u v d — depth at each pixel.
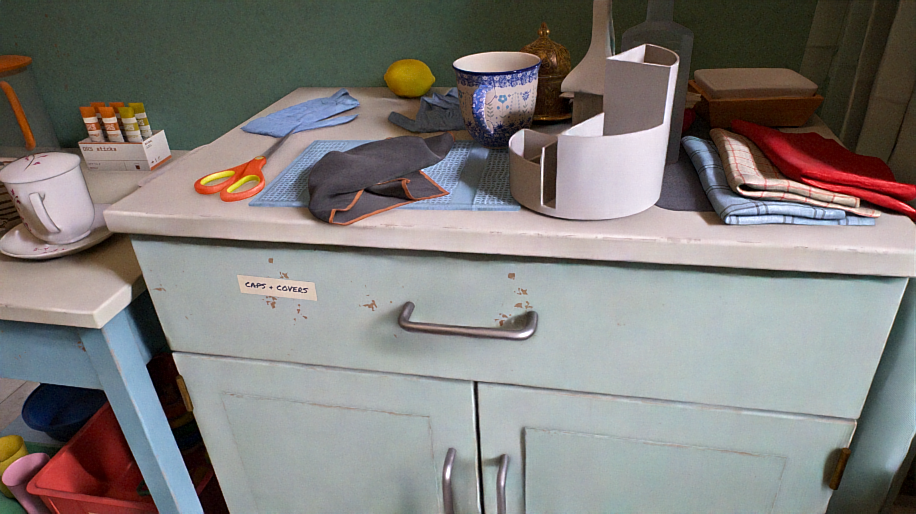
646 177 0.527
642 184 0.528
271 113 0.841
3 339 0.754
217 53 1.005
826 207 0.508
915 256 0.468
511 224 0.540
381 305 0.617
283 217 0.579
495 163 0.657
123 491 1.152
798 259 0.488
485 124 0.631
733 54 0.847
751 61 0.846
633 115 0.529
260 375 0.705
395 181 0.620
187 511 0.868
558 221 0.540
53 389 1.348
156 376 1.281
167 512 0.859
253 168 0.671
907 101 0.595
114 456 1.170
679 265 0.528
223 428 0.767
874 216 0.500
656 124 0.519
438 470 0.722
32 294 0.698
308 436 0.736
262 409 0.729
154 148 1.024
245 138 0.788
